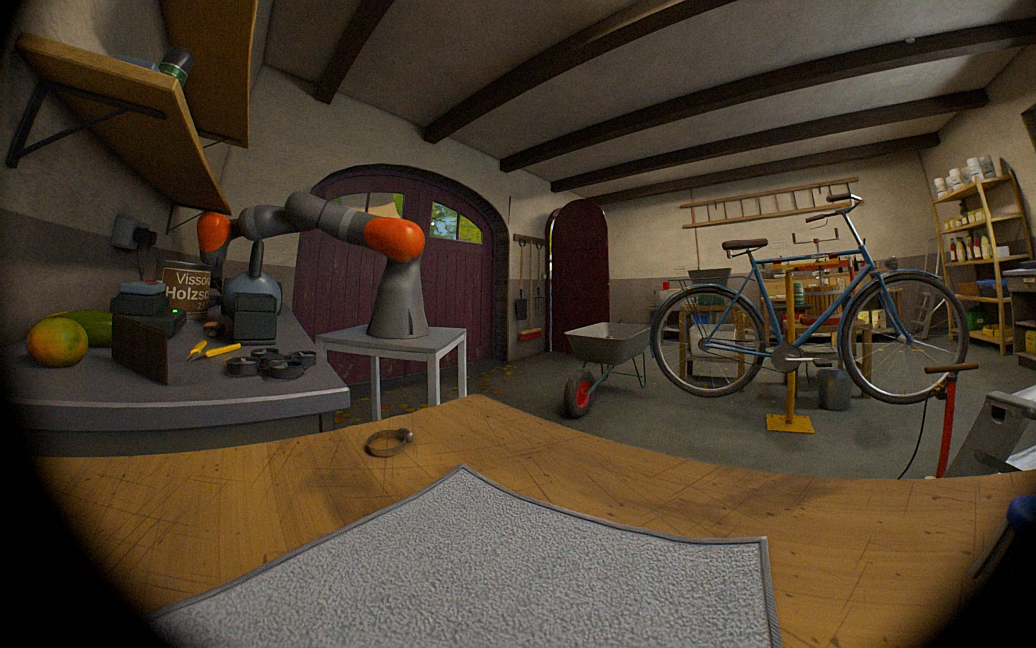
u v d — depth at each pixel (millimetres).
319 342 759
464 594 90
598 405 2087
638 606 82
